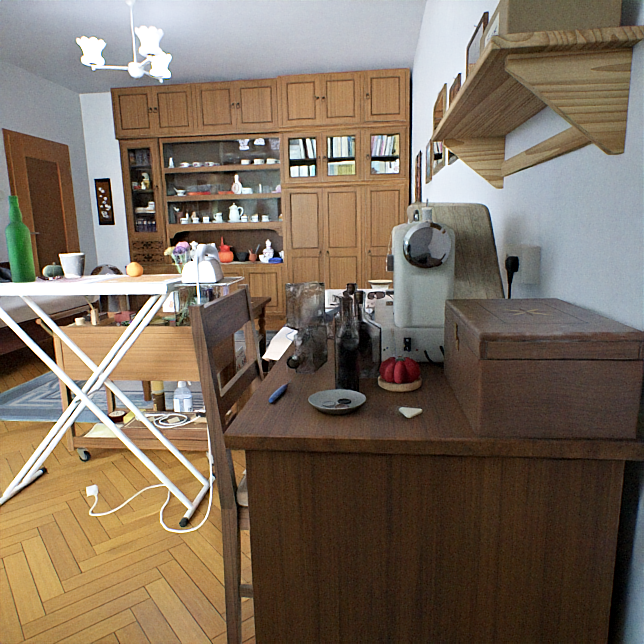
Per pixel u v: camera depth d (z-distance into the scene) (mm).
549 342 625
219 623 1321
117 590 1453
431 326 983
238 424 723
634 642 708
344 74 5053
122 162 5590
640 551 691
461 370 759
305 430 695
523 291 1243
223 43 4369
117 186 6005
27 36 4104
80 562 1580
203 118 5359
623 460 652
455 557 705
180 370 2111
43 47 4355
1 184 4628
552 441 643
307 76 5096
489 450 652
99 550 1638
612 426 637
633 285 708
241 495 1120
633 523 710
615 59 710
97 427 2372
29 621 1345
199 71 5124
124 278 1797
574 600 697
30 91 5019
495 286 1313
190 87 5316
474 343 664
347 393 813
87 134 5928
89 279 1810
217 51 4562
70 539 1700
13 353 4387
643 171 681
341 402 782
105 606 1392
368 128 5114
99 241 6161
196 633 1291
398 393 838
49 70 4973
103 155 5953
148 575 1513
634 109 704
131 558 1593
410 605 727
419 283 968
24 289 1656
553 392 636
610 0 683
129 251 5776
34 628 1320
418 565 714
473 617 719
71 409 1840
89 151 5963
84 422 2747
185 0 3534
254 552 740
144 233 5717
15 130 4809
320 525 720
